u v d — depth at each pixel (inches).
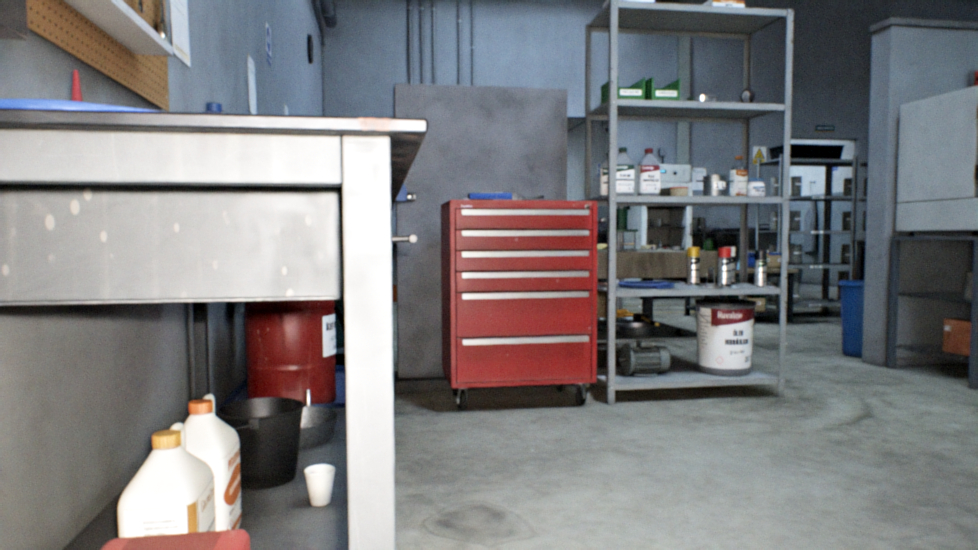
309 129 21.23
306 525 58.43
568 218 122.81
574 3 354.38
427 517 77.35
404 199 92.62
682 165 342.28
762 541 70.96
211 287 30.31
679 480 88.81
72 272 29.34
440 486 86.98
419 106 139.67
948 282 167.13
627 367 136.10
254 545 54.66
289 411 72.81
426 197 141.06
